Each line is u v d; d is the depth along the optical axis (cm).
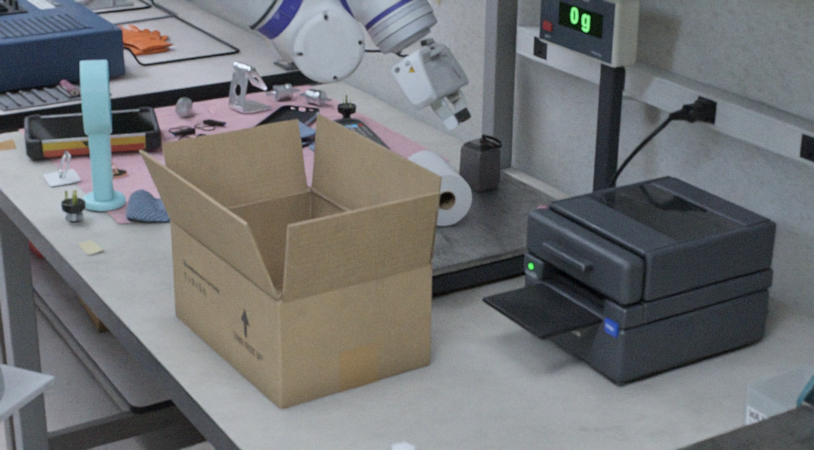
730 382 155.9
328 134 170.8
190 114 249.0
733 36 177.4
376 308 152.0
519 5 217.2
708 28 181.2
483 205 194.7
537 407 150.2
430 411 149.2
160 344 163.7
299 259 142.9
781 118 168.8
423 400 151.5
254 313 150.0
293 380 148.8
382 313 152.7
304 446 142.2
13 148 230.6
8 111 250.3
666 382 155.8
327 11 180.4
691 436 144.7
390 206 146.4
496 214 191.5
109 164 202.1
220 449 146.4
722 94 178.4
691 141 188.1
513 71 217.7
